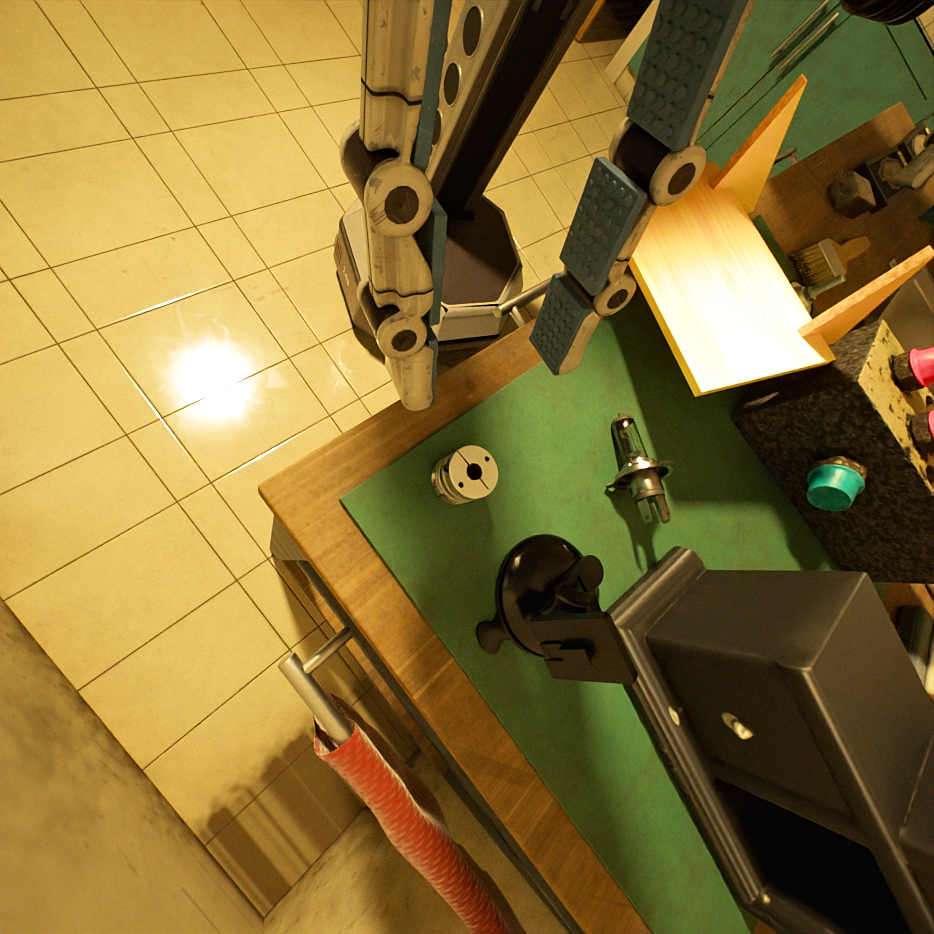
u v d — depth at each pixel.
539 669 0.268
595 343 0.347
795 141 1.606
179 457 0.940
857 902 0.255
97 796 0.662
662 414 0.364
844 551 0.413
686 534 0.347
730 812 0.283
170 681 0.857
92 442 0.880
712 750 0.278
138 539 0.880
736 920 0.293
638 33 1.772
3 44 0.955
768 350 0.301
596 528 0.309
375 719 1.000
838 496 0.344
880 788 0.201
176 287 1.006
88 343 0.911
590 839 0.260
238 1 1.224
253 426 1.016
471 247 1.067
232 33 1.196
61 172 0.953
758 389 0.410
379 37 0.076
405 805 0.310
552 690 0.269
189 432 0.958
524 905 0.574
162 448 0.930
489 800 0.245
